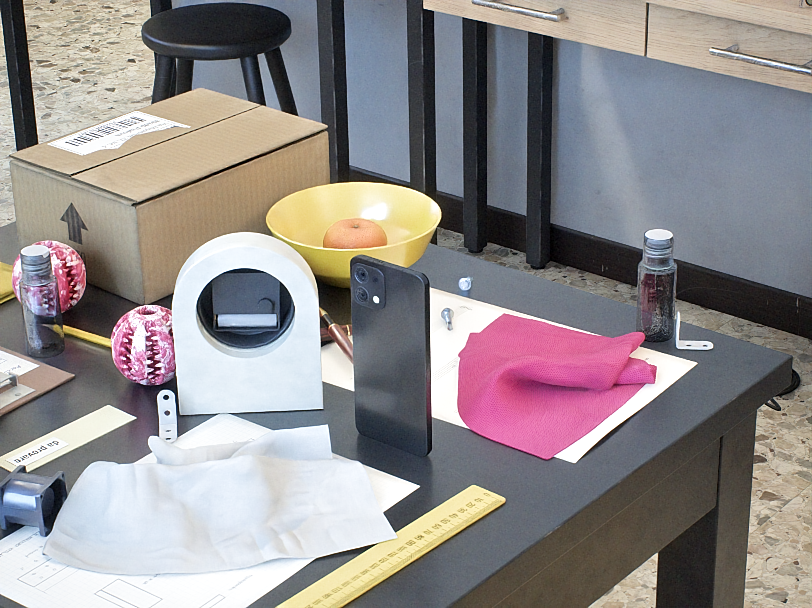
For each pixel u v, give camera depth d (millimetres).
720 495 1662
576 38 3023
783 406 3204
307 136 1923
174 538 1408
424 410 1519
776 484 2976
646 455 1537
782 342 3419
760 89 3327
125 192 1777
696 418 1591
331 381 1663
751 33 2813
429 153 3332
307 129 1921
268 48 3637
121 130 1927
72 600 1366
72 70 4892
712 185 3463
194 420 1604
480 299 1808
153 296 1811
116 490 1422
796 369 3324
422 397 1515
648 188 3559
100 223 1808
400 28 3818
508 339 1720
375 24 3858
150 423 1601
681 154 3484
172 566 1392
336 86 3315
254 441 1488
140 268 1790
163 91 3679
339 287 1836
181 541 1407
